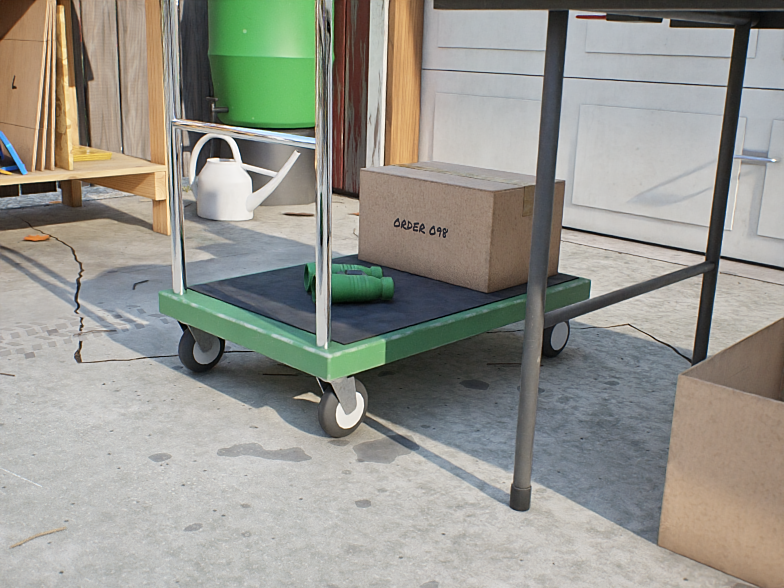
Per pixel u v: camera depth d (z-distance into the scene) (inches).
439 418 61.95
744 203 109.82
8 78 108.29
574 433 60.26
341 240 116.54
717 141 110.66
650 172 117.56
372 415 62.07
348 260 77.31
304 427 59.77
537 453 57.10
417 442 58.09
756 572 43.44
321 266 53.91
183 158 148.98
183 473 52.91
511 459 56.14
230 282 69.08
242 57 132.36
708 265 61.42
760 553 43.13
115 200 139.29
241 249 109.69
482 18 132.03
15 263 99.46
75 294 88.60
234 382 67.19
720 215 61.13
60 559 43.85
